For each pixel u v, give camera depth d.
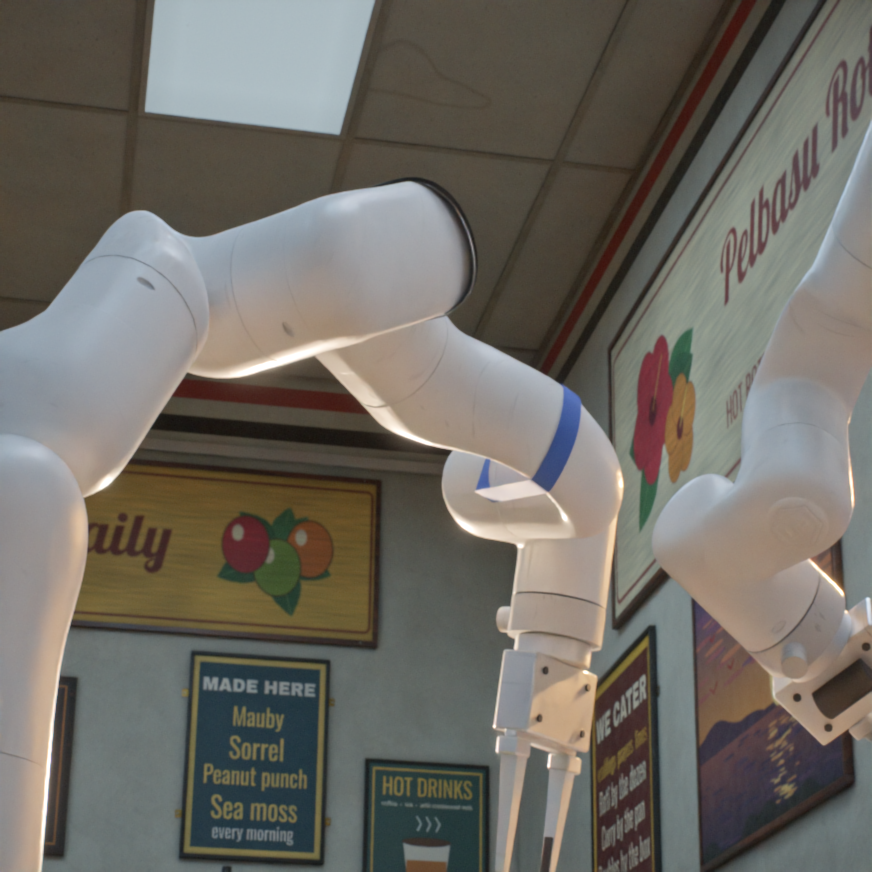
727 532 1.376
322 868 6.635
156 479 6.953
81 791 6.568
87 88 5.484
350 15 5.140
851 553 4.012
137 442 1.131
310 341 1.242
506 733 1.550
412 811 6.739
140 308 1.141
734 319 4.828
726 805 4.620
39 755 0.995
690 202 5.316
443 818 6.751
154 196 6.020
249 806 6.642
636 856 5.318
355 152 5.771
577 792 6.040
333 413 7.174
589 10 5.122
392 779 6.761
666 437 5.330
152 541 6.878
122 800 6.584
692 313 5.178
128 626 6.757
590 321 6.315
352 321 1.226
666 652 5.228
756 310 4.670
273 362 1.268
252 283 1.235
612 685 5.682
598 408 6.131
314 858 6.627
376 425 7.190
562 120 5.598
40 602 1.007
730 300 4.870
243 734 6.717
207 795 6.628
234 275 1.242
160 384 1.142
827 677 1.456
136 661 6.743
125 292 1.144
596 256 6.301
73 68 5.397
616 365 5.905
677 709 5.096
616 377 5.894
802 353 1.415
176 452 7.005
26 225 6.193
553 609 1.568
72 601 1.037
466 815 6.769
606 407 6.035
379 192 1.278
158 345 1.142
